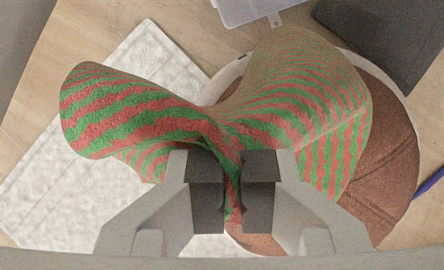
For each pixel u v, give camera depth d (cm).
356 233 7.5
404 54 39.2
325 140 24.6
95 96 12.7
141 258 6.2
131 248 7.3
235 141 10.8
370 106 22.8
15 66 51.9
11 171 41.6
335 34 38.9
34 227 42.5
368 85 28.1
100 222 42.3
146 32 38.7
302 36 24.7
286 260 6.1
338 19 38.4
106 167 41.2
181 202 9.2
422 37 38.9
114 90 12.5
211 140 10.2
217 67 39.8
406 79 39.7
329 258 6.1
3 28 43.2
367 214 26.8
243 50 39.5
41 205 42.0
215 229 10.1
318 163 24.6
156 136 11.1
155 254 7.2
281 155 10.2
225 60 39.7
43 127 40.8
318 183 24.6
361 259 6.0
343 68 20.8
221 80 32.4
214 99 32.6
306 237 7.5
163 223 8.7
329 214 8.1
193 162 10.0
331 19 38.1
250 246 29.5
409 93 40.2
